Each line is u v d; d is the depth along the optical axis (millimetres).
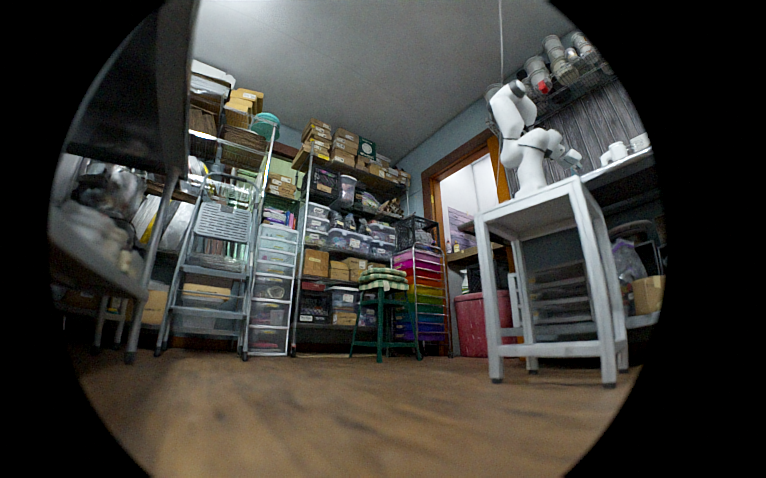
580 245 1603
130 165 1195
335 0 1765
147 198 1534
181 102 848
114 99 829
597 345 716
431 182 3022
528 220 1199
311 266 2239
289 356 2025
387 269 2054
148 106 885
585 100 1660
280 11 1835
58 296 1061
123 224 1147
